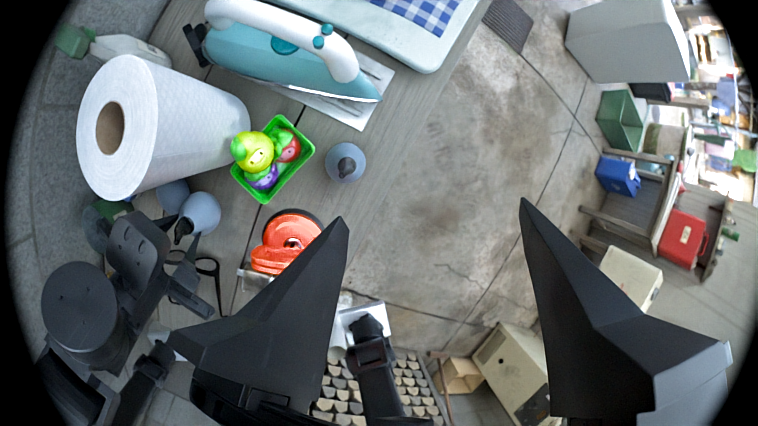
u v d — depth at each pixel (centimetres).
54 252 13.6
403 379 128.3
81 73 10.9
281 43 22.6
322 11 26.8
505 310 176.2
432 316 157.8
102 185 10.8
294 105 33.3
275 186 33.8
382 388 28.5
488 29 107.0
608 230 154.0
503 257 156.6
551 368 5.9
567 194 155.9
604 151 151.1
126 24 14.4
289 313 7.3
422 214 132.4
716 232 60.7
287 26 17.8
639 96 141.2
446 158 125.7
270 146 27.0
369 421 23.9
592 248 162.3
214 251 36.8
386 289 142.2
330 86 29.3
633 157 123.6
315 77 27.3
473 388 177.4
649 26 49.9
